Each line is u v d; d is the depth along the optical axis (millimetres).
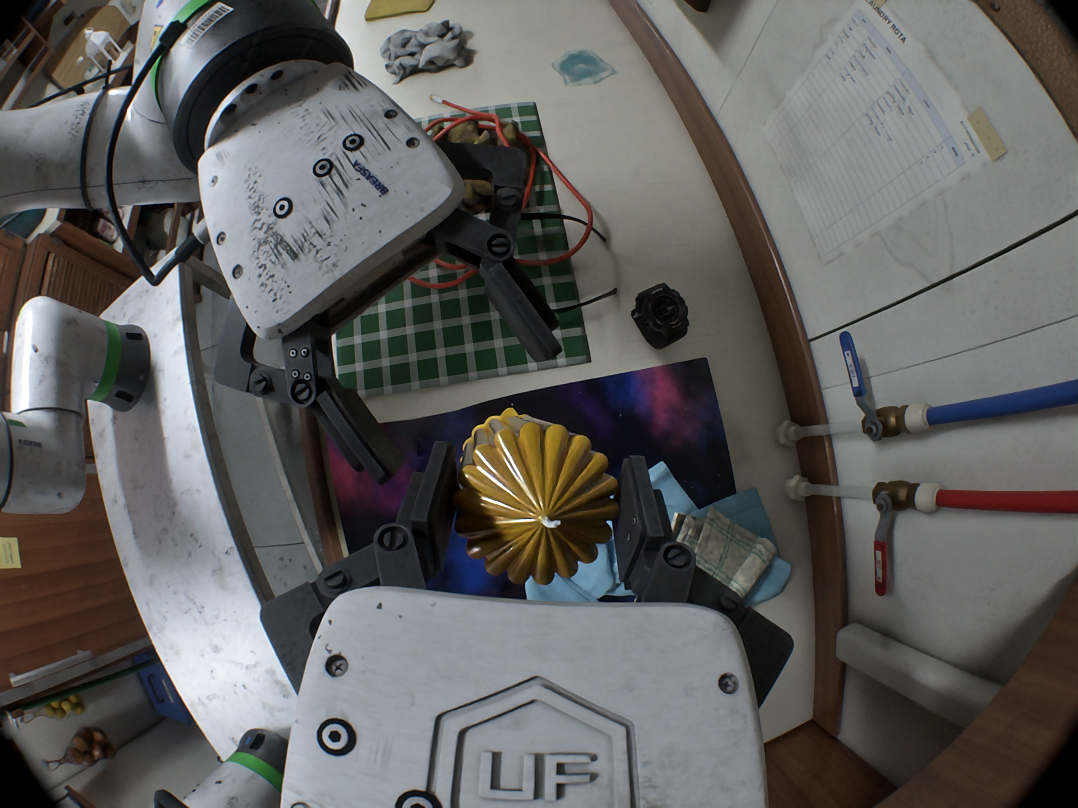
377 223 133
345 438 138
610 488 147
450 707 61
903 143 219
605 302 518
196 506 454
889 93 207
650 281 524
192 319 528
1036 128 84
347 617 75
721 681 69
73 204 150
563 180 539
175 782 521
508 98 570
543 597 451
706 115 499
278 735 399
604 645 75
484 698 64
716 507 479
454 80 576
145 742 654
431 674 67
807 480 461
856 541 389
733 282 529
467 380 495
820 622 441
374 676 64
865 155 270
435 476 132
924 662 227
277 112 120
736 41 373
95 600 559
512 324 167
